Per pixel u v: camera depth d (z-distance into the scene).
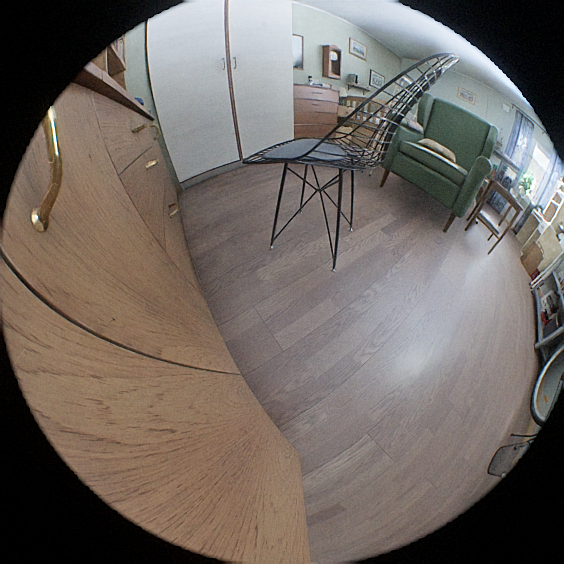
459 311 0.526
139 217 0.220
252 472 0.099
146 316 0.143
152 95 0.419
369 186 1.124
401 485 0.158
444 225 0.896
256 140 1.213
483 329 0.449
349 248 0.736
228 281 0.644
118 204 0.145
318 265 0.682
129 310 0.115
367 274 0.654
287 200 0.968
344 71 1.154
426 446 0.240
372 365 0.455
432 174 0.691
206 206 0.980
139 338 0.111
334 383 0.433
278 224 0.834
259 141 1.235
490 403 0.222
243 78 0.667
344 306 0.578
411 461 0.219
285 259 0.702
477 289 0.581
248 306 0.584
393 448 0.274
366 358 0.470
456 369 0.386
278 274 0.660
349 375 0.443
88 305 0.060
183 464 0.050
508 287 0.560
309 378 0.445
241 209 0.928
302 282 0.638
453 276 0.638
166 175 0.755
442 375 0.389
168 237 0.391
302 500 0.087
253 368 0.463
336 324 0.542
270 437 0.228
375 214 0.899
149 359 0.109
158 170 0.529
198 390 0.157
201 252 0.739
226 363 0.336
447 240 0.799
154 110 0.521
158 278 0.225
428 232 0.830
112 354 0.066
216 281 0.645
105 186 0.109
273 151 0.406
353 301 0.588
